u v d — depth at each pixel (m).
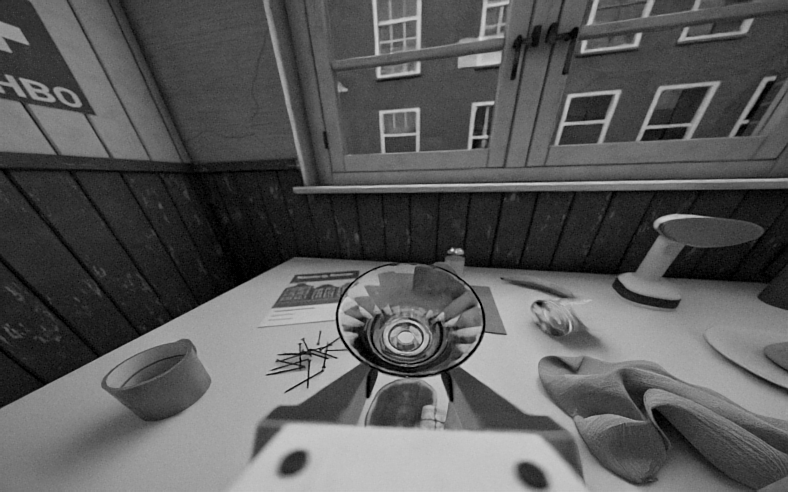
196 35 0.632
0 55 0.468
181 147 0.797
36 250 0.527
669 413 0.249
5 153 0.474
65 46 0.546
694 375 0.338
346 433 0.058
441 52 0.621
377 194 0.748
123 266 0.674
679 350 0.387
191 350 0.310
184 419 0.291
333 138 0.783
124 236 0.671
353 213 0.800
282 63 0.644
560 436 0.063
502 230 0.721
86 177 0.592
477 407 0.082
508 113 0.651
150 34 0.655
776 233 0.582
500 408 0.081
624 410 0.271
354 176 0.832
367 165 0.804
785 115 0.545
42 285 0.538
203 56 0.654
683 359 0.368
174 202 0.790
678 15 0.509
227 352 0.405
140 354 0.306
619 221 0.642
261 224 0.907
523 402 0.303
